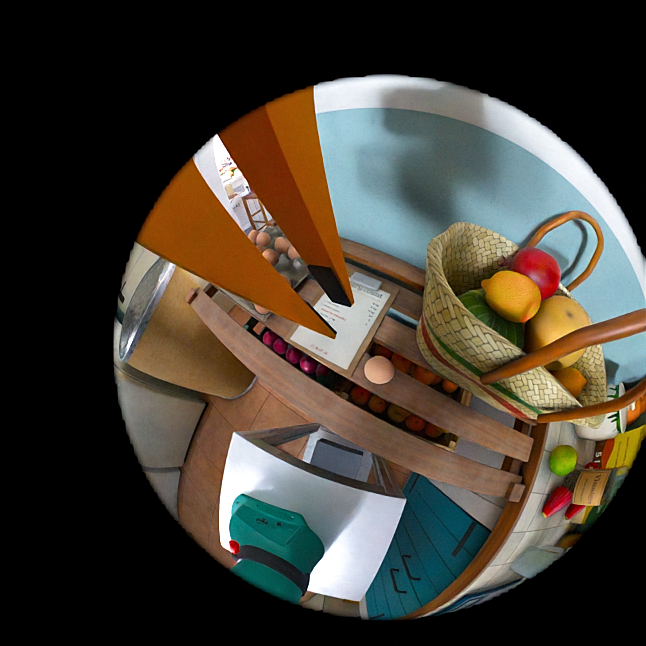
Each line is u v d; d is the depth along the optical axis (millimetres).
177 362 402
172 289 314
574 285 171
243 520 139
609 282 138
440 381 625
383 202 292
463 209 236
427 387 288
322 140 182
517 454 253
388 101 88
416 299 360
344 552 186
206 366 575
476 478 231
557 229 160
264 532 137
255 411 933
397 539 492
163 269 266
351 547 194
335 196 313
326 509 226
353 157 213
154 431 326
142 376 305
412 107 94
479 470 238
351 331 306
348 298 90
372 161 214
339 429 244
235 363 786
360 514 231
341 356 285
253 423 899
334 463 701
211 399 883
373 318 322
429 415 270
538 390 141
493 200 193
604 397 120
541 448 244
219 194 525
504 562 122
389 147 179
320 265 68
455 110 78
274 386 253
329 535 201
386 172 228
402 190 253
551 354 84
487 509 293
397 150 181
